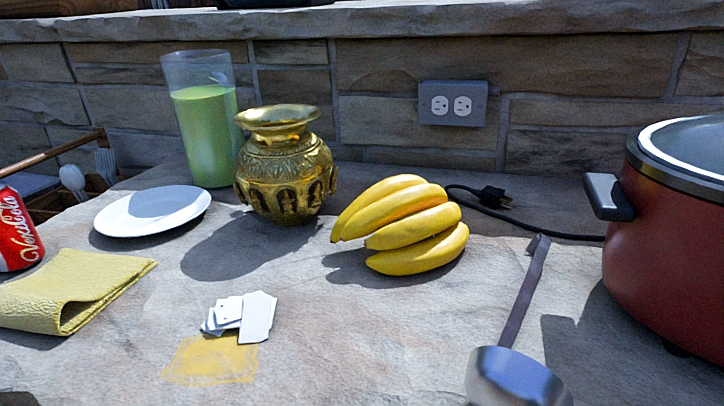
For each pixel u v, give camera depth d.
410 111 0.819
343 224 0.574
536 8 0.654
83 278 0.558
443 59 0.757
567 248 0.581
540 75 0.716
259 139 0.608
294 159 0.600
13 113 1.194
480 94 0.715
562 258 0.561
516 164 0.796
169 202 0.765
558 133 0.752
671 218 0.371
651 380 0.390
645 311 0.416
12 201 0.571
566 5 0.642
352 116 0.860
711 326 0.369
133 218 0.717
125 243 0.654
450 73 0.763
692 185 0.347
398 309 0.490
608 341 0.432
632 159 0.405
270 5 0.912
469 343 0.439
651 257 0.396
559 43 0.689
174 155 1.000
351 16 0.752
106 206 0.774
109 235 0.640
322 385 0.402
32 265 0.610
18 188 1.182
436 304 0.494
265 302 0.485
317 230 0.658
